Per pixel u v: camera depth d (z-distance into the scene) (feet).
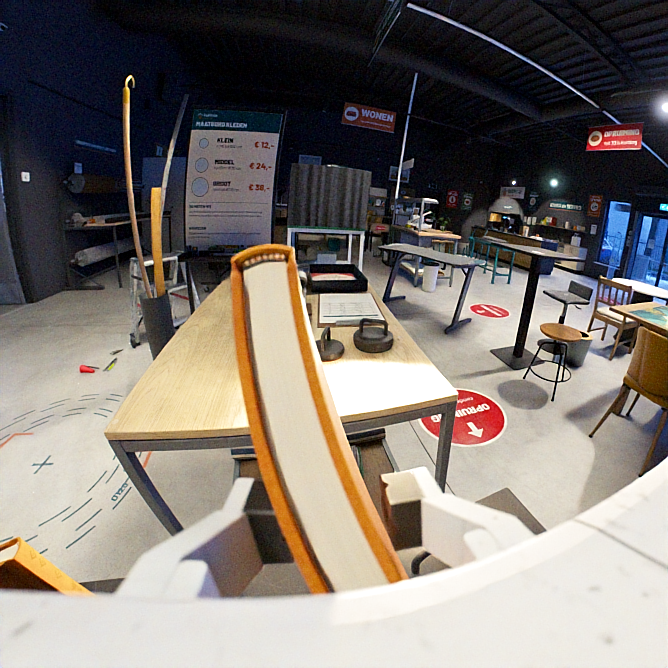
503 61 15.769
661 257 23.107
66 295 4.669
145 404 0.930
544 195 34.210
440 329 9.936
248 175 4.145
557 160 32.022
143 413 0.873
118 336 4.337
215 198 3.890
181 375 1.278
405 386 1.886
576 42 12.047
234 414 1.188
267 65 15.083
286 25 8.144
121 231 8.826
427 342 8.768
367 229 23.004
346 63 16.387
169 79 9.140
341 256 19.937
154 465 2.258
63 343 2.997
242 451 2.653
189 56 10.813
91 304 4.954
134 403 0.890
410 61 12.150
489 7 10.331
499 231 29.507
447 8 10.511
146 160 9.982
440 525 0.185
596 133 15.549
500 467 4.380
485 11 10.696
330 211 10.517
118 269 6.597
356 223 11.319
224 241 4.216
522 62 15.515
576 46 12.188
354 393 1.689
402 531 0.189
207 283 8.786
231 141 3.741
